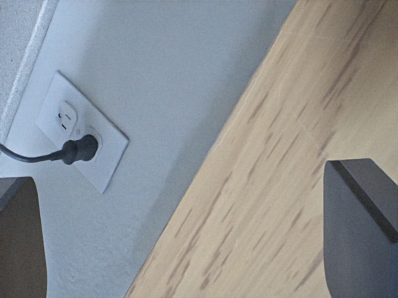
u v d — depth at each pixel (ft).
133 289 0.567
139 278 0.560
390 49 0.397
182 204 0.517
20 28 2.165
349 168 0.320
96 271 2.255
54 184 2.306
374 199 0.276
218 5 1.772
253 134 0.466
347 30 0.411
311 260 0.456
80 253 2.288
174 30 1.875
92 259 2.256
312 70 0.430
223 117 1.827
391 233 0.239
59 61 2.181
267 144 0.461
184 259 0.526
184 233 0.521
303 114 0.440
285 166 0.455
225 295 0.507
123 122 2.055
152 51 1.936
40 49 2.227
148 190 2.043
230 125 0.476
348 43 0.412
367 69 0.408
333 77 0.422
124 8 1.971
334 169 0.322
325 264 0.359
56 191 2.306
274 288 0.479
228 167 0.484
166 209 2.013
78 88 2.149
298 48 0.433
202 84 1.850
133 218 2.103
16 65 2.210
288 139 0.450
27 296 0.320
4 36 2.222
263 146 0.463
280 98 0.448
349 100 0.418
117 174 2.111
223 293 0.508
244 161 0.475
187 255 0.523
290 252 0.465
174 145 1.949
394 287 0.235
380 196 0.279
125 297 0.575
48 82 2.231
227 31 1.770
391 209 0.263
